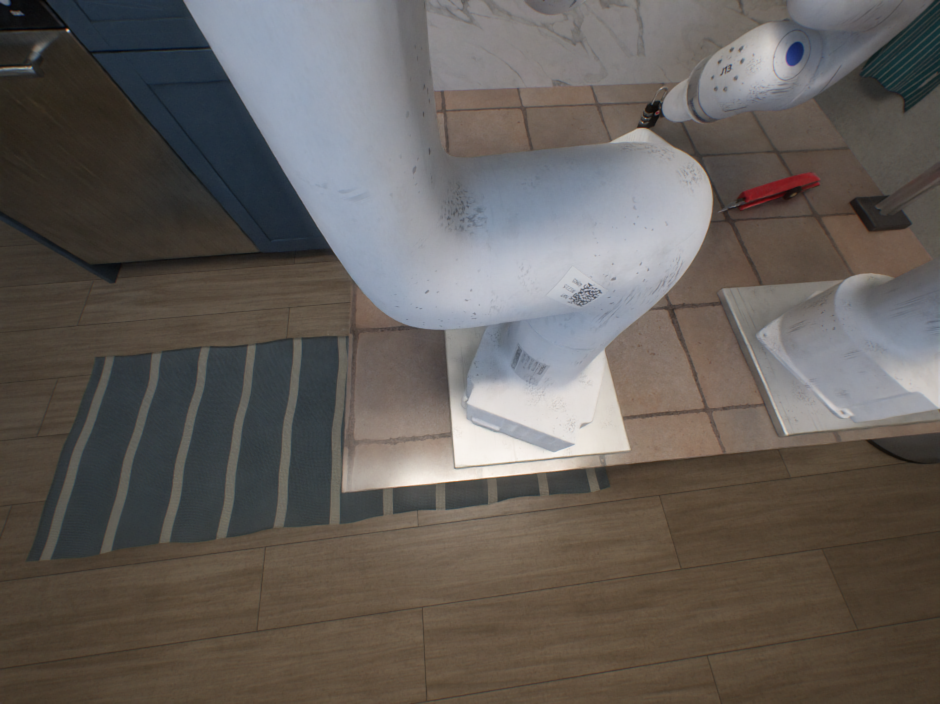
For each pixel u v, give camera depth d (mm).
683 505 1048
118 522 988
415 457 376
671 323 448
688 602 952
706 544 1008
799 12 318
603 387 399
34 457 1057
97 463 1050
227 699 852
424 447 380
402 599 939
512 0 516
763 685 887
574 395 317
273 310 1272
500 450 369
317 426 1107
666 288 170
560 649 905
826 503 1059
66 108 756
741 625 935
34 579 937
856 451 1123
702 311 456
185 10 634
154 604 922
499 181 134
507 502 1039
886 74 1232
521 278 141
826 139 595
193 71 716
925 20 1088
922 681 897
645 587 963
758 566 990
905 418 393
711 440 391
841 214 529
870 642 927
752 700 875
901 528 1037
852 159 577
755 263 489
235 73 60
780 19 571
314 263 1357
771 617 943
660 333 442
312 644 897
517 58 587
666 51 599
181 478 1039
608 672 889
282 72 55
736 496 1061
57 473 1033
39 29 637
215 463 1058
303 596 937
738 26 574
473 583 957
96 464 1048
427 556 980
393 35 60
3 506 1003
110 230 1076
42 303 1261
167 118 793
